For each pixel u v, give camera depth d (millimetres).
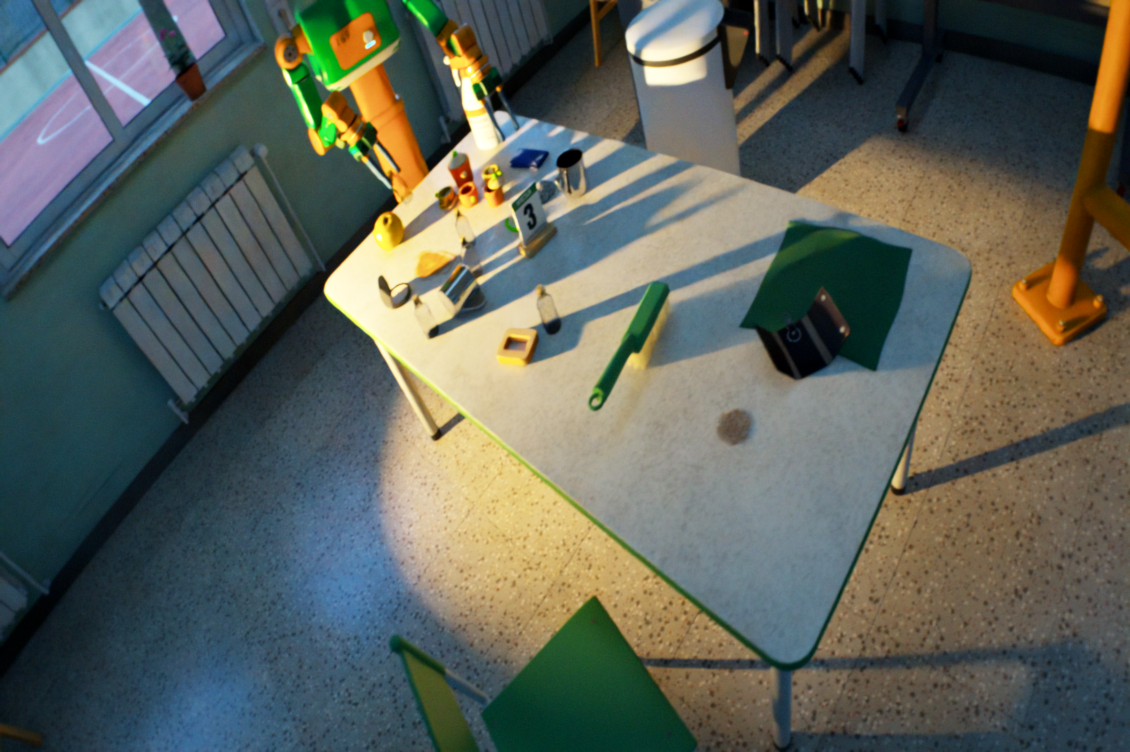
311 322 2926
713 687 1456
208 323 2548
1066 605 1257
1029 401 1571
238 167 2473
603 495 1094
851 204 2231
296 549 2130
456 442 2181
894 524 1527
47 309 2122
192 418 2706
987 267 1870
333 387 2583
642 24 1993
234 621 2028
